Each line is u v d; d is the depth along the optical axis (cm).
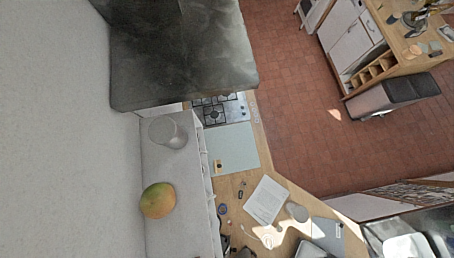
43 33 29.8
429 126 219.6
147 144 56.1
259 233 107.0
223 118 128.4
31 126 25.1
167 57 47.4
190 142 56.2
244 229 107.6
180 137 47.9
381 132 217.5
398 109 226.5
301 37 260.6
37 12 29.4
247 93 134.9
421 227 107.9
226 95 129.2
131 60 47.2
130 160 48.9
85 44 39.6
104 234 34.6
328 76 241.0
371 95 185.7
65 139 30.1
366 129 218.7
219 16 51.6
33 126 25.4
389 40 150.3
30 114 25.3
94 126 37.5
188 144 56.0
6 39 24.0
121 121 48.1
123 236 40.1
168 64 46.8
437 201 126.4
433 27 153.3
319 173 203.2
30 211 23.0
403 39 149.6
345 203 156.0
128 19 49.3
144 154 55.1
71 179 29.8
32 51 27.3
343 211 138.7
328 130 218.4
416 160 207.4
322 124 220.7
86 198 32.1
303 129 218.8
